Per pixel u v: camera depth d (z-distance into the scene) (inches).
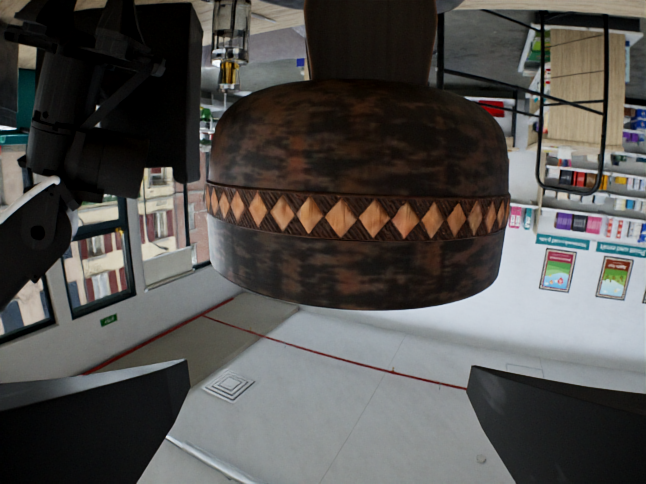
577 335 187.46
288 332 237.51
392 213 6.77
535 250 191.96
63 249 10.44
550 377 178.23
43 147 9.52
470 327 218.72
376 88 6.95
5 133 19.85
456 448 132.88
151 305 209.54
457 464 123.86
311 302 7.41
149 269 208.74
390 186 6.72
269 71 173.01
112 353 183.18
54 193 9.75
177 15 14.26
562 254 184.55
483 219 7.55
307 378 186.10
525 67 108.63
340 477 119.87
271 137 7.15
